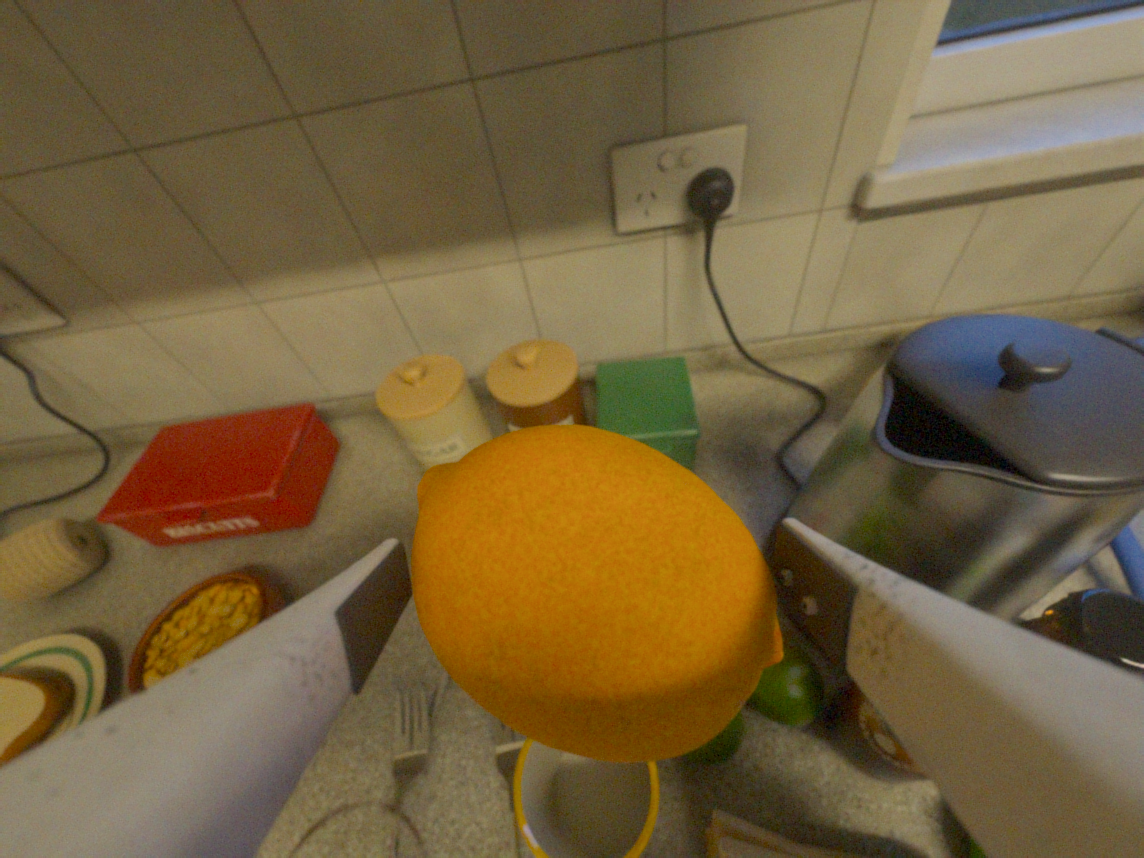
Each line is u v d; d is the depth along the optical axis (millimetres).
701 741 91
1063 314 527
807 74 355
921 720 63
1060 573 228
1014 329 233
